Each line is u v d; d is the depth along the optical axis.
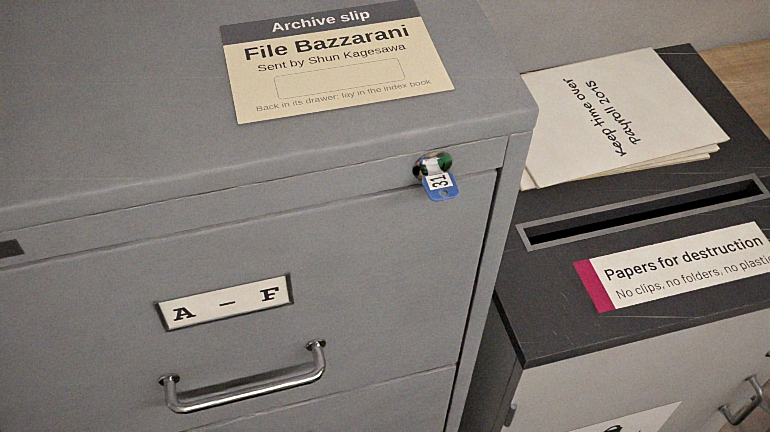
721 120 1.083
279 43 0.530
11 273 0.479
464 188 0.540
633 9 1.333
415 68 0.516
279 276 0.564
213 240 0.509
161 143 0.468
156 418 0.689
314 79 0.507
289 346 0.652
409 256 0.591
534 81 1.103
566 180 0.982
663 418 1.173
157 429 0.707
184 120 0.481
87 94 0.495
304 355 0.672
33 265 0.480
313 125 0.480
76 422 0.654
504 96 0.500
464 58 0.524
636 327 0.866
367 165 0.493
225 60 0.519
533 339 0.854
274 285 0.569
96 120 0.480
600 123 1.050
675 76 1.116
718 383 1.110
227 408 0.713
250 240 0.520
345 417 0.806
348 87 0.502
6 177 0.448
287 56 0.522
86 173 0.452
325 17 0.549
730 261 0.926
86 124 0.477
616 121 1.053
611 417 1.098
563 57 1.381
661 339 0.908
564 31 1.330
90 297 0.521
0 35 0.531
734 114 1.091
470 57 0.525
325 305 0.614
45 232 0.460
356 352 0.695
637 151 1.018
